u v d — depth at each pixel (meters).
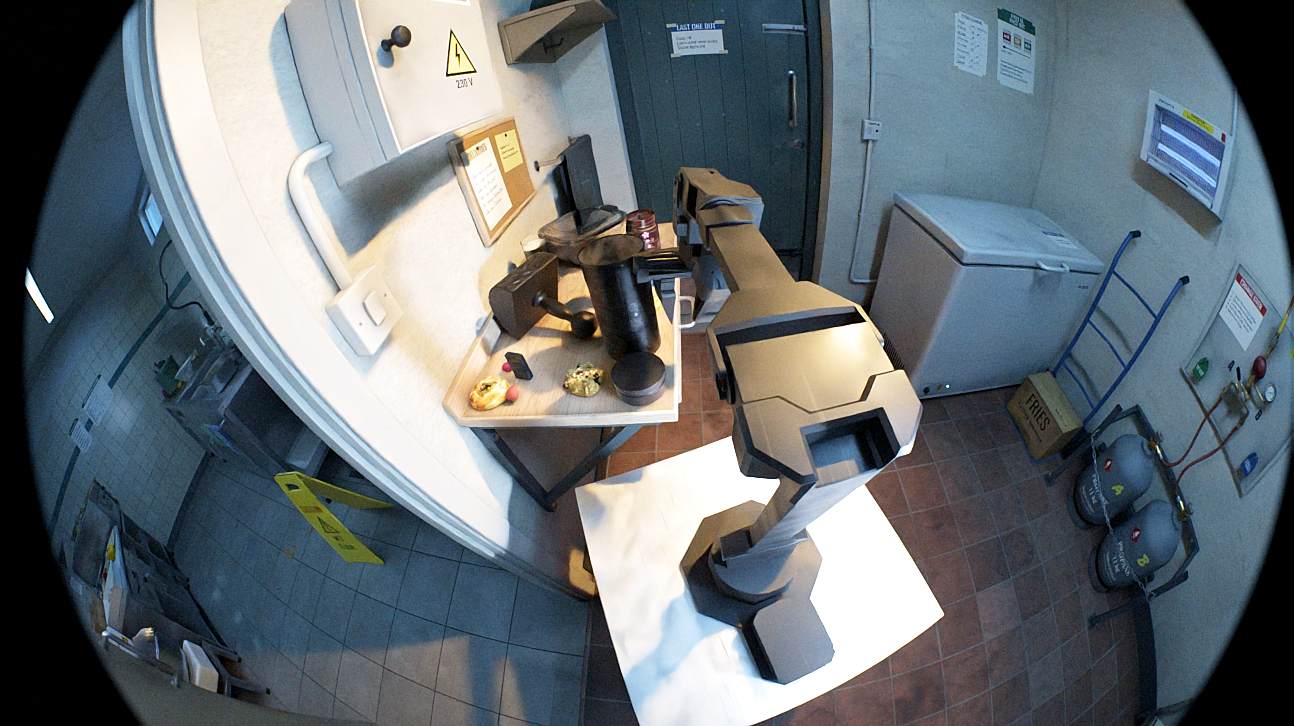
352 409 0.355
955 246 0.970
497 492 0.704
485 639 1.008
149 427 1.000
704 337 2.048
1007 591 0.782
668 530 0.555
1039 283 0.944
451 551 1.284
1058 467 0.951
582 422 0.572
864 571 0.446
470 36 0.392
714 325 0.212
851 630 0.386
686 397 1.756
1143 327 0.604
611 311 0.548
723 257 0.268
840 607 0.416
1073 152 0.805
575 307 0.781
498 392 0.599
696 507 0.578
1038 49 0.633
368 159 0.307
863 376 0.173
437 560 1.251
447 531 0.565
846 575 0.449
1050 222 1.074
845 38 0.944
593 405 0.574
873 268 1.716
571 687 0.881
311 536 1.302
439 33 0.319
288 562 1.159
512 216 0.819
